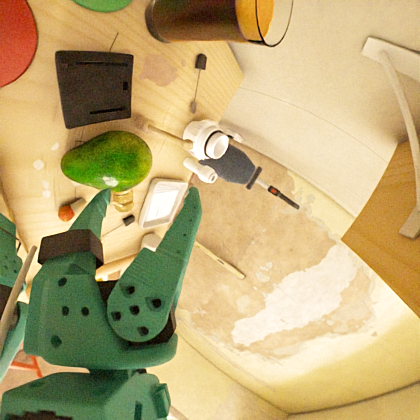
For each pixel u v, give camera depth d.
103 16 0.055
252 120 0.562
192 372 1.654
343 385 0.804
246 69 0.239
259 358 1.436
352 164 0.322
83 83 0.079
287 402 1.213
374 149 0.191
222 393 1.445
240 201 1.379
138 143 0.140
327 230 1.005
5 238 0.058
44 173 0.112
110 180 0.133
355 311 0.858
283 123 0.415
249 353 1.508
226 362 1.739
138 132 0.186
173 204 0.369
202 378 1.608
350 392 0.733
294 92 0.230
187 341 2.121
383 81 0.074
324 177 0.651
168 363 1.654
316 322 1.069
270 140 0.697
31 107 0.066
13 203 0.091
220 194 1.476
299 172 0.969
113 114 0.122
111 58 0.079
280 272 1.248
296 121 0.347
